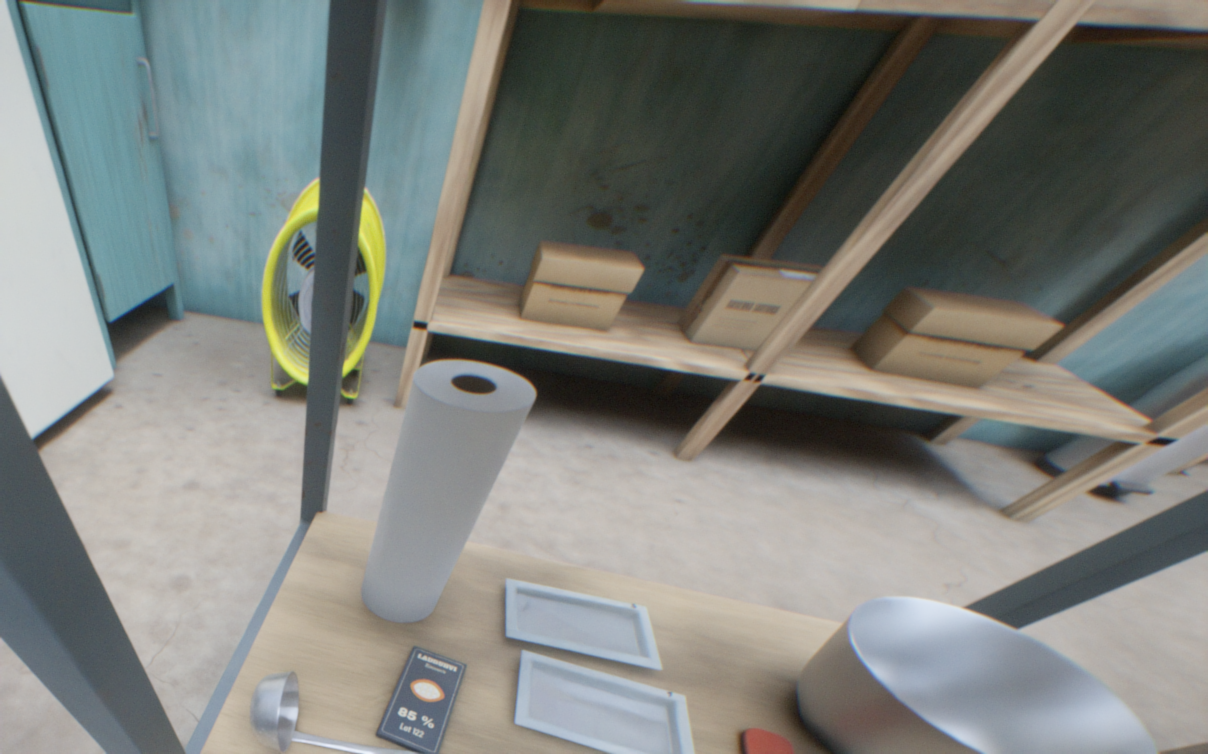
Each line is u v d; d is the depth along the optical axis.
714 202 1.167
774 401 1.458
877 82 0.938
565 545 1.005
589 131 1.132
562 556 0.982
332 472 1.135
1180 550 0.389
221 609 0.846
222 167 1.382
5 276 0.912
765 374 1.056
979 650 0.414
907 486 1.220
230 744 0.413
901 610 0.424
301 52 1.161
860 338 1.159
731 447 1.305
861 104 0.963
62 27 0.957
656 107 1.076
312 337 0.448
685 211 1.192
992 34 0.877
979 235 1.093
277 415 1.295
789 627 0.533
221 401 1.330
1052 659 0.385
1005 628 0.400
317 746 0.416
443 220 1.000
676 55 1.014
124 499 1.031
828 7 0.692
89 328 1.159
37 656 0.180
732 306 1.081
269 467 1.135
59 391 1.124
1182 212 0.994
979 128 0.735
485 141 1.193
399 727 0.419
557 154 1.176
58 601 0.156
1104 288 1.103
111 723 0.228
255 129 1.296
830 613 0.914
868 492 1.193
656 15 0.932
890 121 1.005
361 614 0.515
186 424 1.242
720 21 0.951
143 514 1.002
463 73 1.116
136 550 0.932
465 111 0.870
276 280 1.163
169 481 1.080
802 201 1.086
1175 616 0.956
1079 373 1.225
